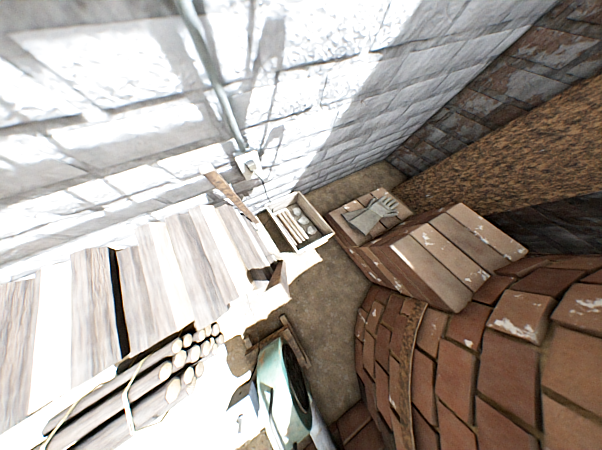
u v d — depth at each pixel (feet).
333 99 1.197
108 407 1.124
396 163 3.596
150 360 1.369
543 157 1.661
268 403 1.202
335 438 1.658
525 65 1.688
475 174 2.162
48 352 0.937
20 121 0.569
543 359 0.819
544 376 0.776
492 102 1.998
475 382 0.955
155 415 1.231
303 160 1.881
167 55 0.592
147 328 1.156
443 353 1.147
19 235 0.999
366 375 1.717
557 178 1.657
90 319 0.991
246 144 1.197
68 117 0.624
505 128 1.803
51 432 1.173
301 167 2.034
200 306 1.029
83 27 0.463
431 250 1.492
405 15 0.870
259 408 1.298
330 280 2.488
